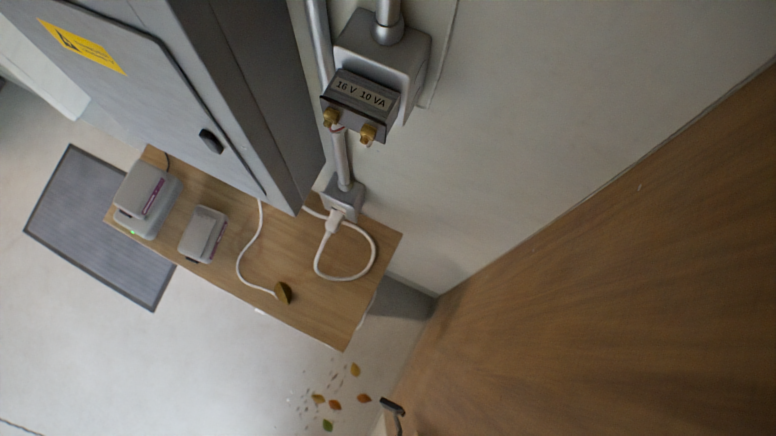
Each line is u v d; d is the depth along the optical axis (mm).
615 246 386
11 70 1612
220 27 368
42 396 1787
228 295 1900
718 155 272
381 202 966
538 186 569
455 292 1358
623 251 365
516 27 342
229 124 494
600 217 458
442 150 607
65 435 1749
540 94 403
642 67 311
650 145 386
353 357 1841
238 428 1773
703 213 264
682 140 337
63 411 1774
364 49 396
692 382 202
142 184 1014
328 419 1784
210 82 399
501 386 508
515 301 640
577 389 325
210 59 375
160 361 1834
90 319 1872
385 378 1821
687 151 321
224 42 382
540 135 464
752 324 179
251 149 549
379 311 1884
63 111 1986
